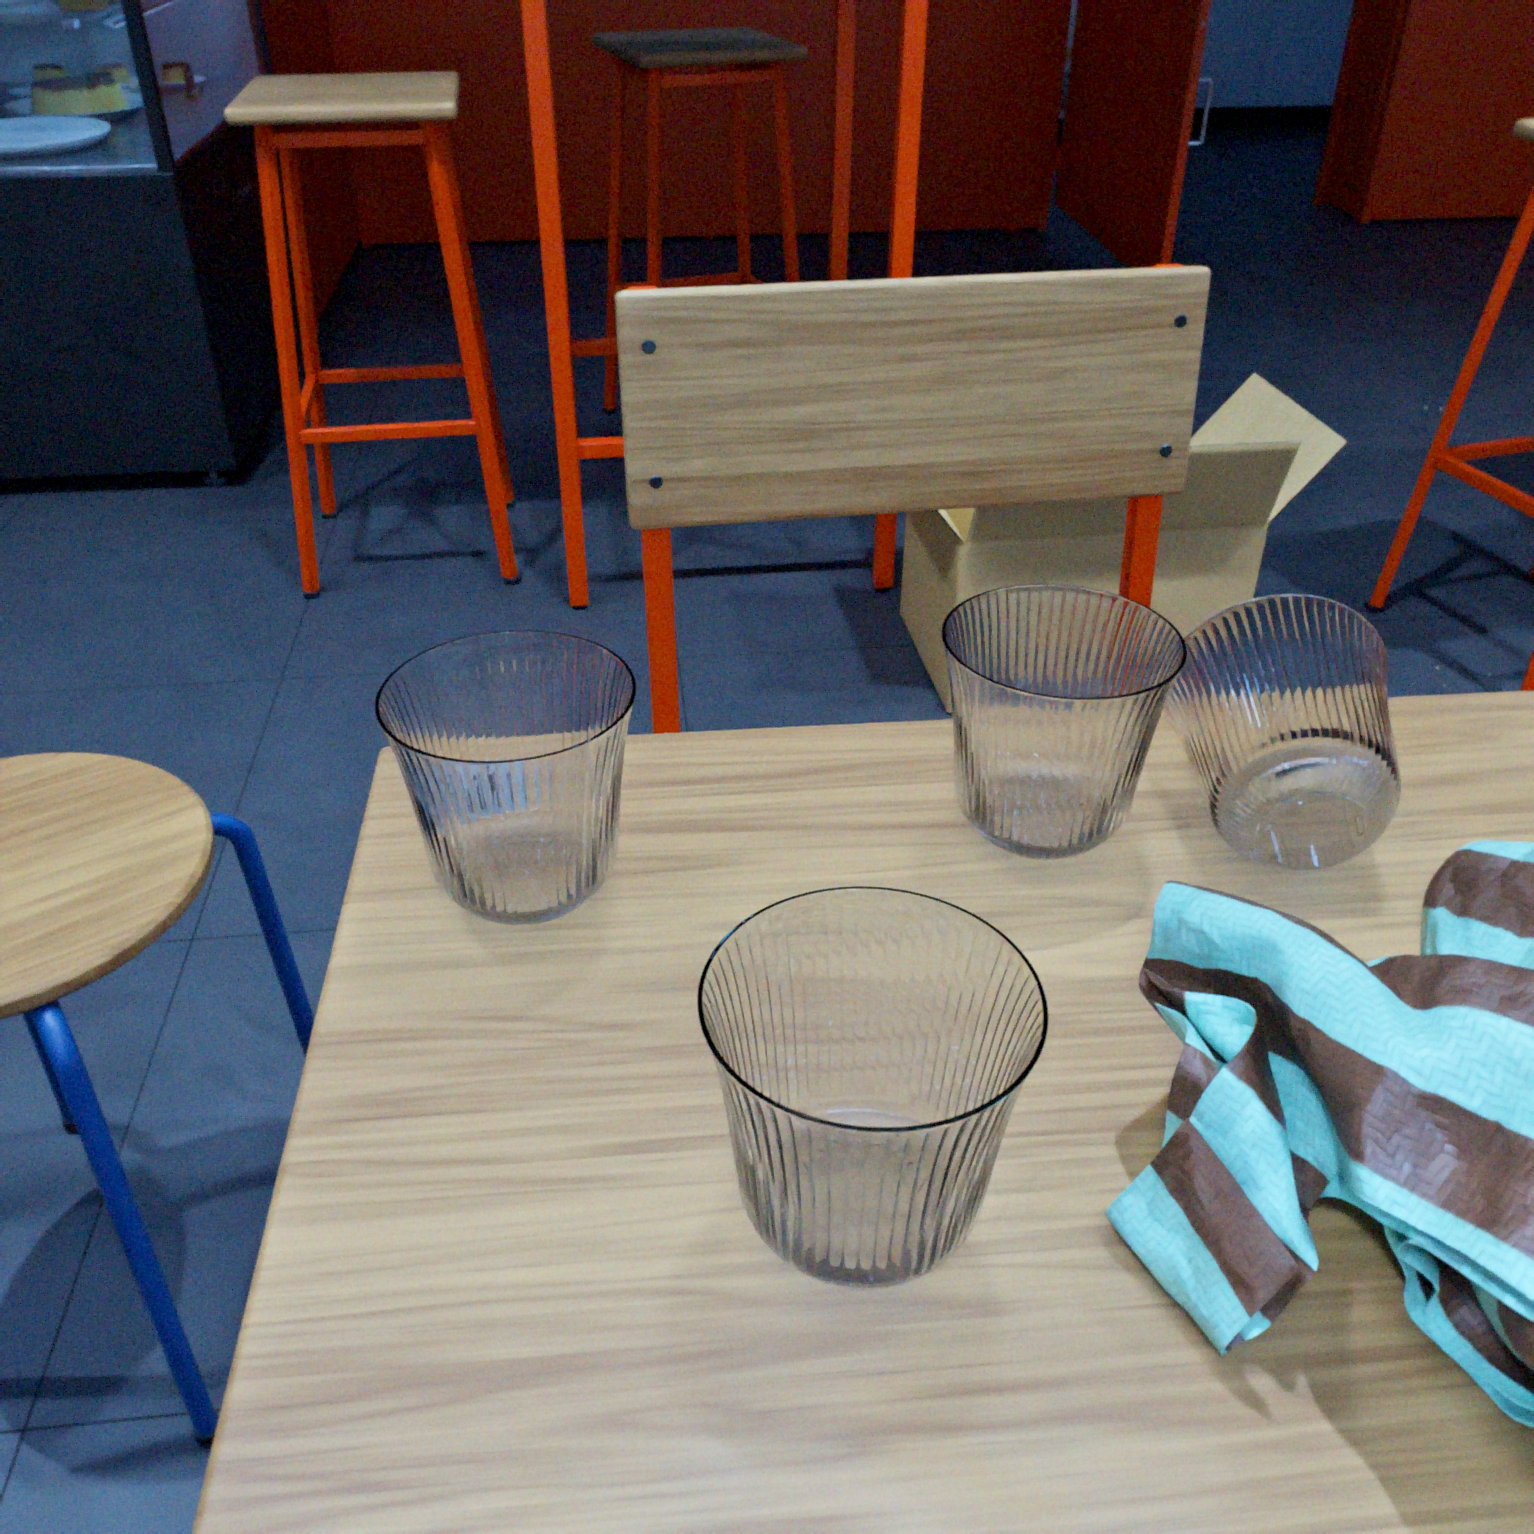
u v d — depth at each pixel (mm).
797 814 570
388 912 517
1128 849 551
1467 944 442
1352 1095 345
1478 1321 367
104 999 1539
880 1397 358
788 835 558
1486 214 4636
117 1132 1382
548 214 1965
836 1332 373
